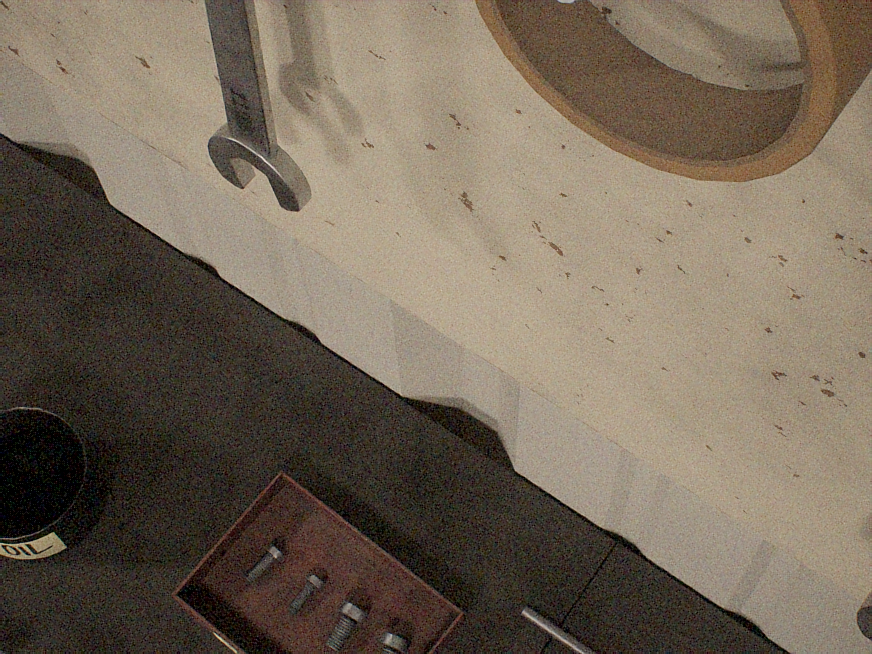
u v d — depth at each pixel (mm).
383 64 510
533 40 359
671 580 856
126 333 930
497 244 567
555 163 490
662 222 477
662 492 770
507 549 866
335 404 906
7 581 867
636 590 854
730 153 343
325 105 564
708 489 631
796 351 490
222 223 861
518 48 357
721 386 545
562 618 849
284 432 900
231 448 896
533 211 527
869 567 592
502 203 537
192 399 910
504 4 352
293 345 923
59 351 926
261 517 876
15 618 858
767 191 427
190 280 943
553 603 852
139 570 867
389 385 909
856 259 427
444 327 673
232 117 512
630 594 853
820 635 788
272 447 896
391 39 492
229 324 930
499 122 491
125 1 604
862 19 304
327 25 512
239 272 915
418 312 678
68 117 959
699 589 851
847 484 545
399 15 477
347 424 900
